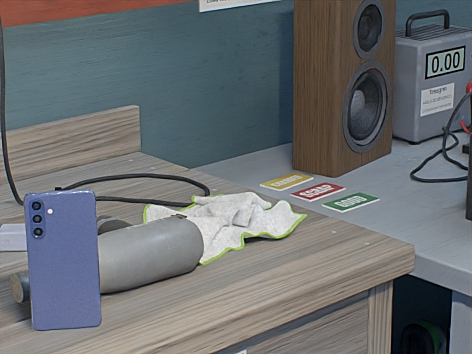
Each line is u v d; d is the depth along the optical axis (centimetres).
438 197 180.7
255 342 130.0
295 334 134.6
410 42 205.4
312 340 137.1
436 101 210.2
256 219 148.4
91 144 179.2
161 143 191.8
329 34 184.1
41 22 170.1
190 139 196.2
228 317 123.0
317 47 186.2
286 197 181.3
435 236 163.5
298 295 130.2
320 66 186.8
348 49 186.6
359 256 140.0
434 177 191.1
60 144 175.1
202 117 197.0
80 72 177.1
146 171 175.8
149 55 185.8
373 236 146.9
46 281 118.0
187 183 169.5
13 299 128.1
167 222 132.0
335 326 139.6
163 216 147.6
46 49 171.8
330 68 185.7
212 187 167.5
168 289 130.4
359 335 143.4
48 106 174.4
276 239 146.1
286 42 207.2
